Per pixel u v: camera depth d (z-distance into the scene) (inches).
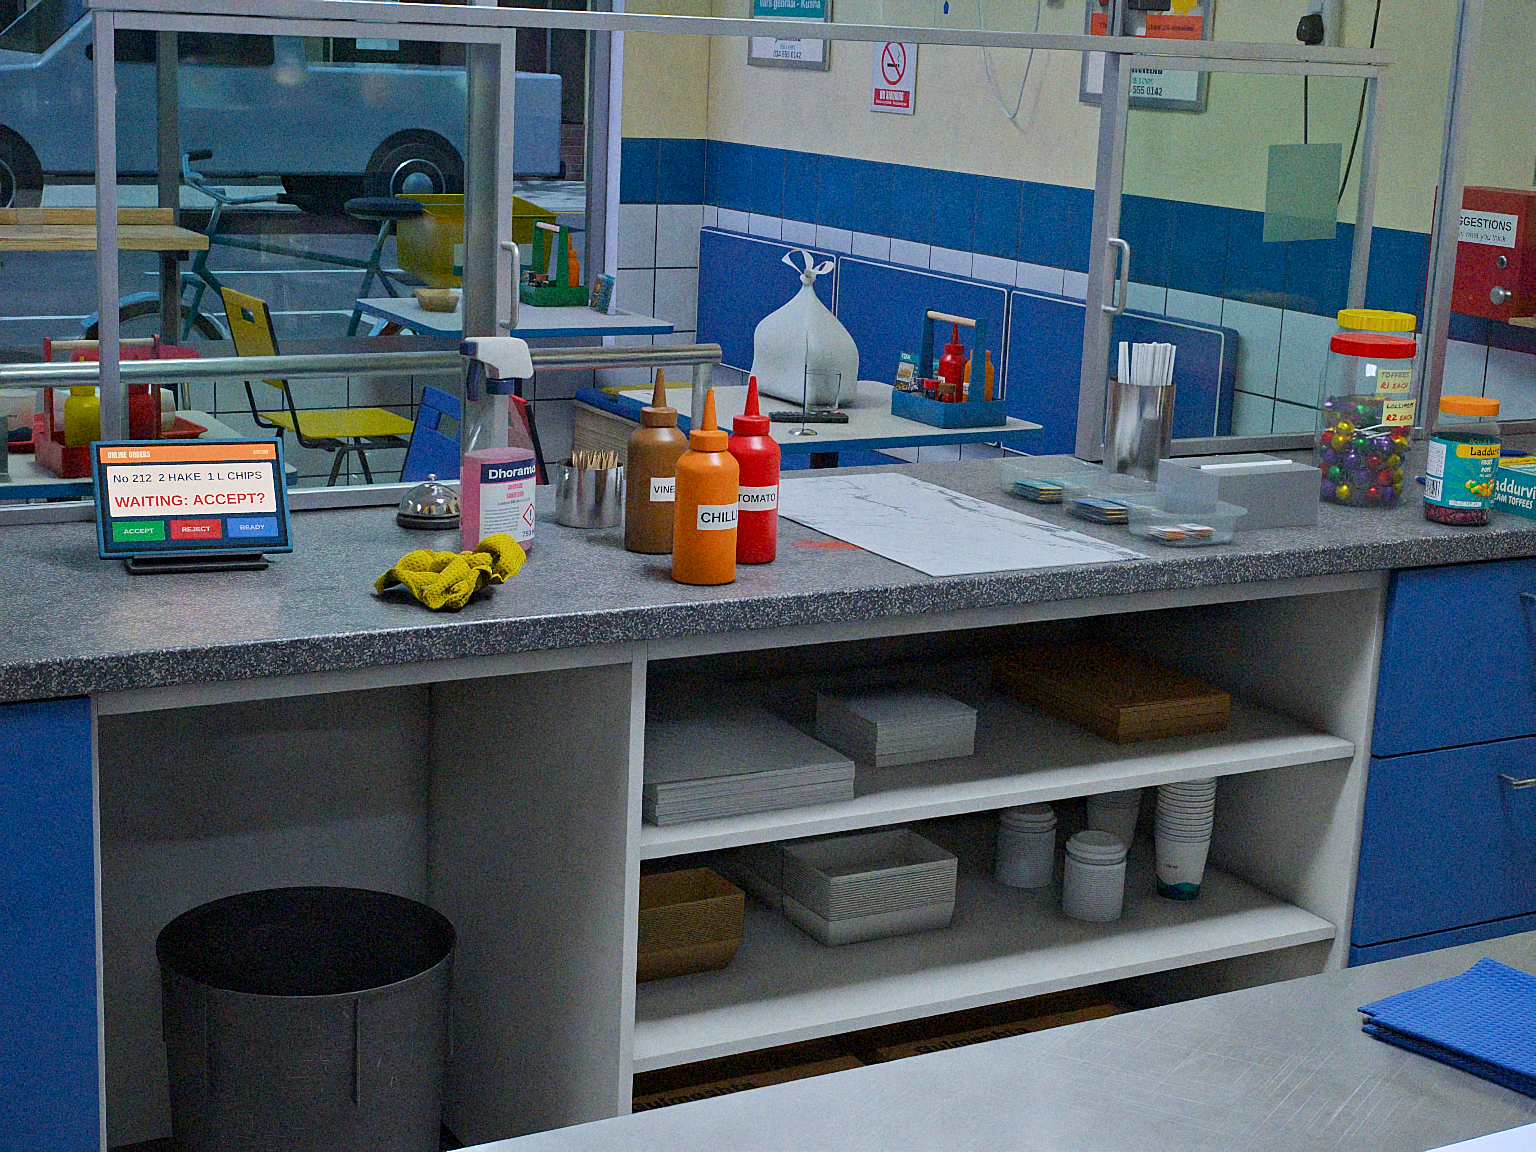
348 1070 103.41
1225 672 135.21
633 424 276.82
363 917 114.43
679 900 120.50
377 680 97.16
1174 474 124.34
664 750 113.01
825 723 122.49
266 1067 102.70
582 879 109.15
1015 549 115.37
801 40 273.06
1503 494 131.12
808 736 116.29
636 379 297.94
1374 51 143.76
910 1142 57.69
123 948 119.15
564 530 115.51
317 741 121.85
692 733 115.92
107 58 107.53
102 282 109.64
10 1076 92.32
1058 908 129.39
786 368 209.97
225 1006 102.38
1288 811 131.47
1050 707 129.21
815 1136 57.78
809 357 206.70
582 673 107.44
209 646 92.16
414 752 124.69
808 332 207.10
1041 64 234.58
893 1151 57.18
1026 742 123.96
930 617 110.18
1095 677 129.32
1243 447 145.86
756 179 285.19
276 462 106.49
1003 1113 59.47
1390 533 123.82
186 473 104.91
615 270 293.44
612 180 292.28
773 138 281.11
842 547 114.40
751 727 117.35
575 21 118.02
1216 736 126.58
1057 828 142.53
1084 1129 58.79
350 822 123.77
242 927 113.22
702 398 179.31
